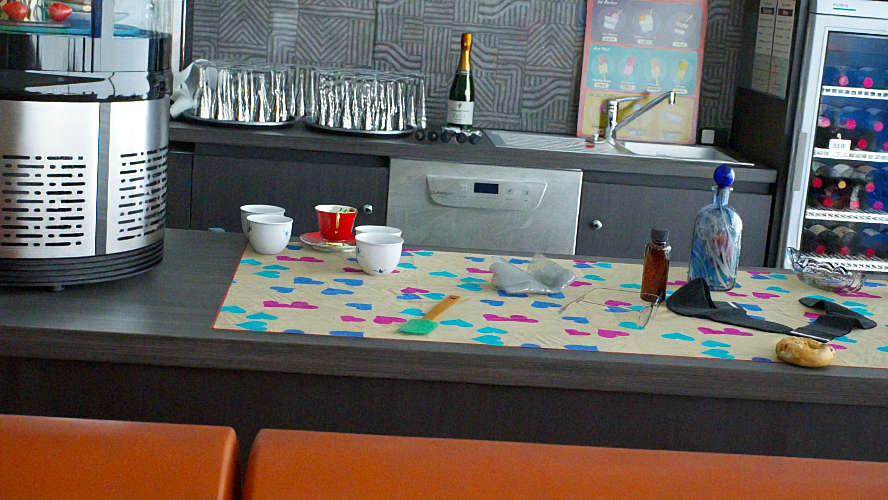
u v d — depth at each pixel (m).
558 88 4.755
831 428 2.030
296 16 4.649
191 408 1.960
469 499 1.139
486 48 4.712
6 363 1.930
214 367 1.930
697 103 4.750
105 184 2.098
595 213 4.237
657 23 4.708
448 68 4.717
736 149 4.728
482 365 1.955
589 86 4.717
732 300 2.429
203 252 2.476
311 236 2.629
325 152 4.193
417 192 4.186
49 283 2.076
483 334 2.056
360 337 1.983
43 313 1.978
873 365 2.059
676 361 1.995
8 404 1.942
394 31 4.680
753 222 4.275
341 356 1.939
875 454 2.042
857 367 2.042
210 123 4.175
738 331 2.204
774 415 2.020
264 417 1.970
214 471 1.132
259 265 2.403
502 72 4.732
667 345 2.079
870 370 2.032
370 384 1.970
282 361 1.935
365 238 2.429
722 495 1.167
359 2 4.654
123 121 2.106
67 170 2.053
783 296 2.497
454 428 1.992
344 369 1.943
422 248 2.674
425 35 4.690
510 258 2.642
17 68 1.993
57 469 1.118
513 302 2.278
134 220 2.241
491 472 1.161
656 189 4.235
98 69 2.052
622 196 4.232
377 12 4.664
